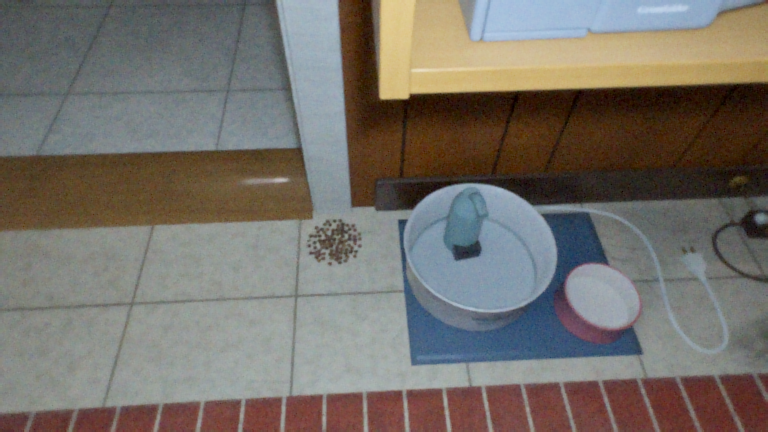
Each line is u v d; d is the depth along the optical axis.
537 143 0.686
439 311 0.641
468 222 0.655
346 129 0.643
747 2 0.265
